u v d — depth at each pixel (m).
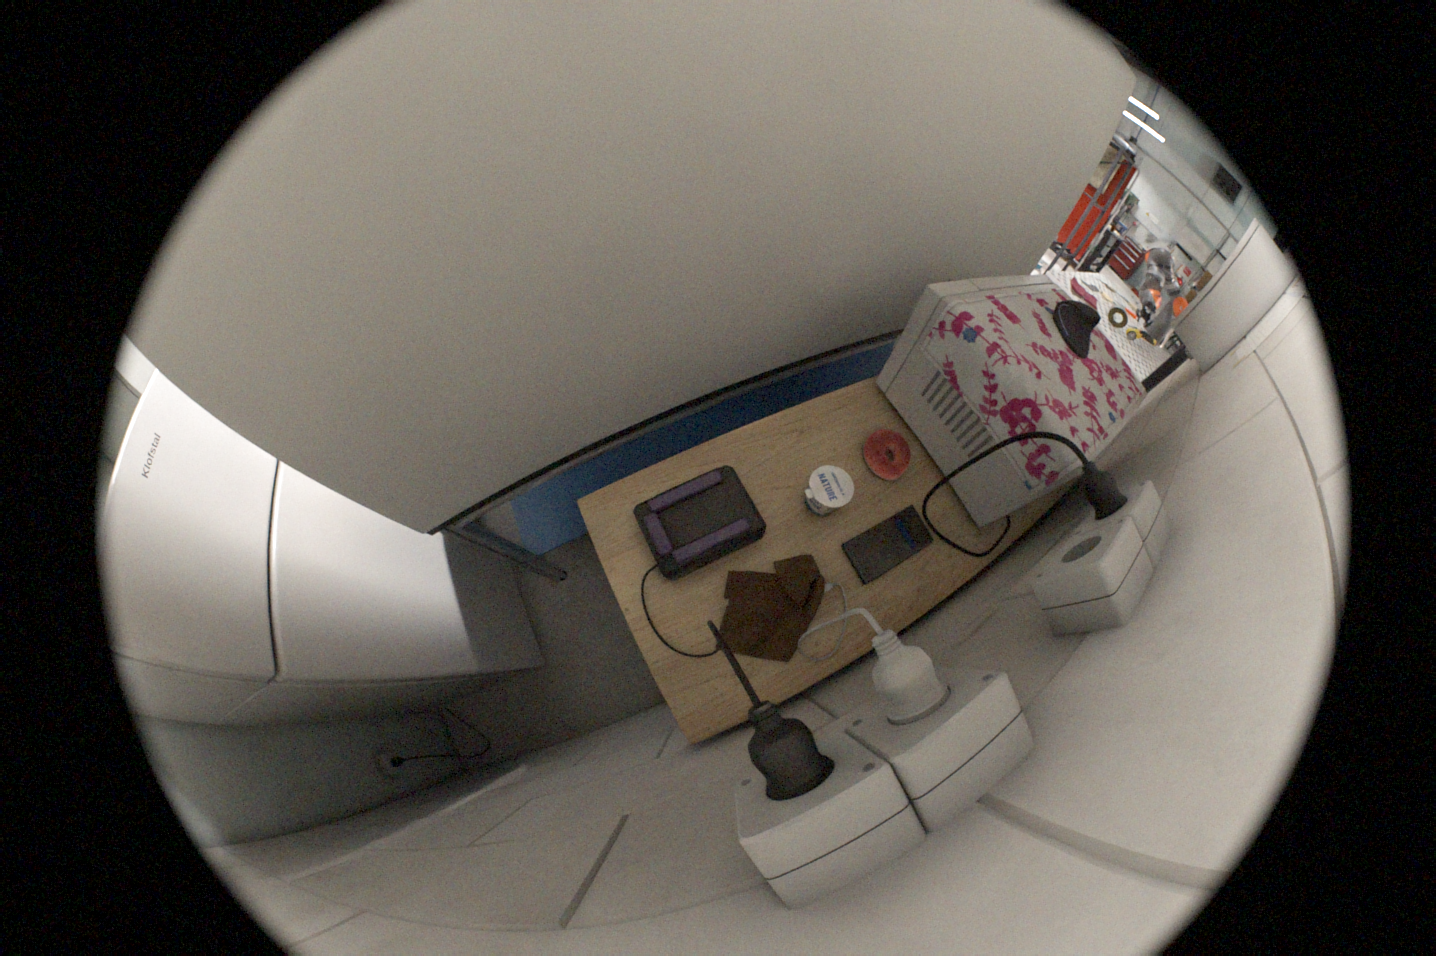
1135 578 0.149
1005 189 0.421
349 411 0.318
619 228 0.337
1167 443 0.299
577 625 1.316
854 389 0.646
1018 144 0.297
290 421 0.252
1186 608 0.093
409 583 0.688
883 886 0.093
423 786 0.805
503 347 0.405
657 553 0.492
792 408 0.628
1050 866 0.050
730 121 0.248
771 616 0.508
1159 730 0.059
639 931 0.105
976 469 0.495
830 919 0.085
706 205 0.353
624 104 0.193
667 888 0.146
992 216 0.500
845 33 0.135
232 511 0.223
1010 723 0.127
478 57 0.078
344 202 0.124
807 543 0.547
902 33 0.121
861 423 0.620
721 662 0.489
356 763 0.593
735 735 0.451
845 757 0.154
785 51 0.163
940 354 0.448
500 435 0.543
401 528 0.734
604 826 0.276
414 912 0.098
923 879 0.085
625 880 0.165
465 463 0.548
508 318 0.372
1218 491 0.117
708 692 0.475
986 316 0.386
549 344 0.444
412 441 0.435
